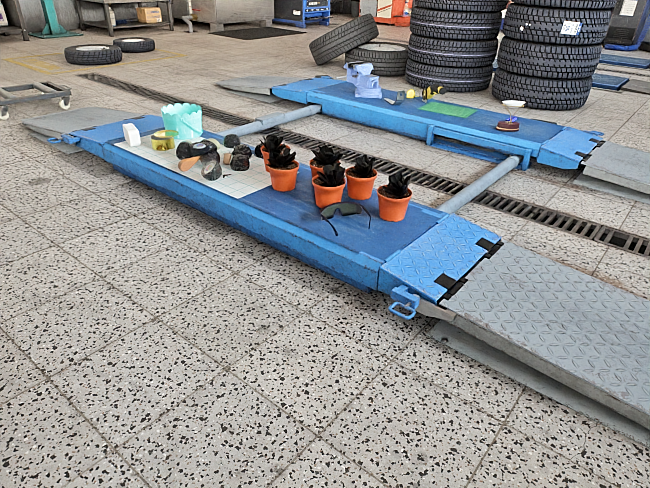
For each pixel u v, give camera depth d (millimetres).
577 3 3047
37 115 2943
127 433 1021
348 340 1293
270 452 993
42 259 1582
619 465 993
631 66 5105
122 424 1040
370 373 1192
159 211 1902
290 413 1079
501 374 1203
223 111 3154
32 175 2164
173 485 925
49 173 2189
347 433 1039
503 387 1166
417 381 1174
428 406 1109
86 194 2013
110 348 1238
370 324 1352
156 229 1778
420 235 1534
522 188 2214
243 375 1173
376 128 2936
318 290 1483
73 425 1034
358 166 1726
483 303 1299
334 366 1208
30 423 1035
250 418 1064
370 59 4175
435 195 2117
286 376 1174
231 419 1060
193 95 3480
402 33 6869
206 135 2309
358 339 1297
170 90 3585
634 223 1944
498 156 2546
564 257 1699
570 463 993
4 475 931
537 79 3342
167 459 972
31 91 3431
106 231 1753
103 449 987
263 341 1279
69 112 2903
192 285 1484
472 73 3734
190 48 5207
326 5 7199
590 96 3854
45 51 4782
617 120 3266
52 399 1092
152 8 6147
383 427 1055
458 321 1268
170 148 2116
